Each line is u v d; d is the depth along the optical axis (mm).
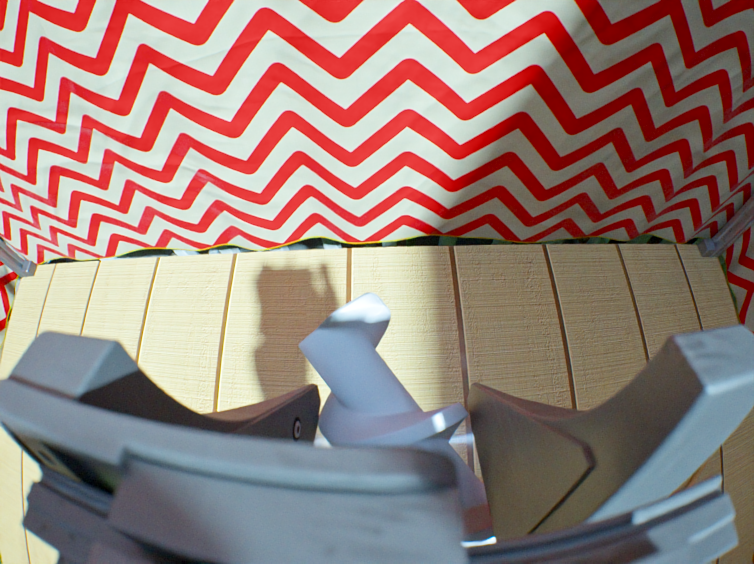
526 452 81
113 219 492
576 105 328
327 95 332
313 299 526
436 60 304
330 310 518
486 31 274
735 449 369
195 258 564
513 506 85
